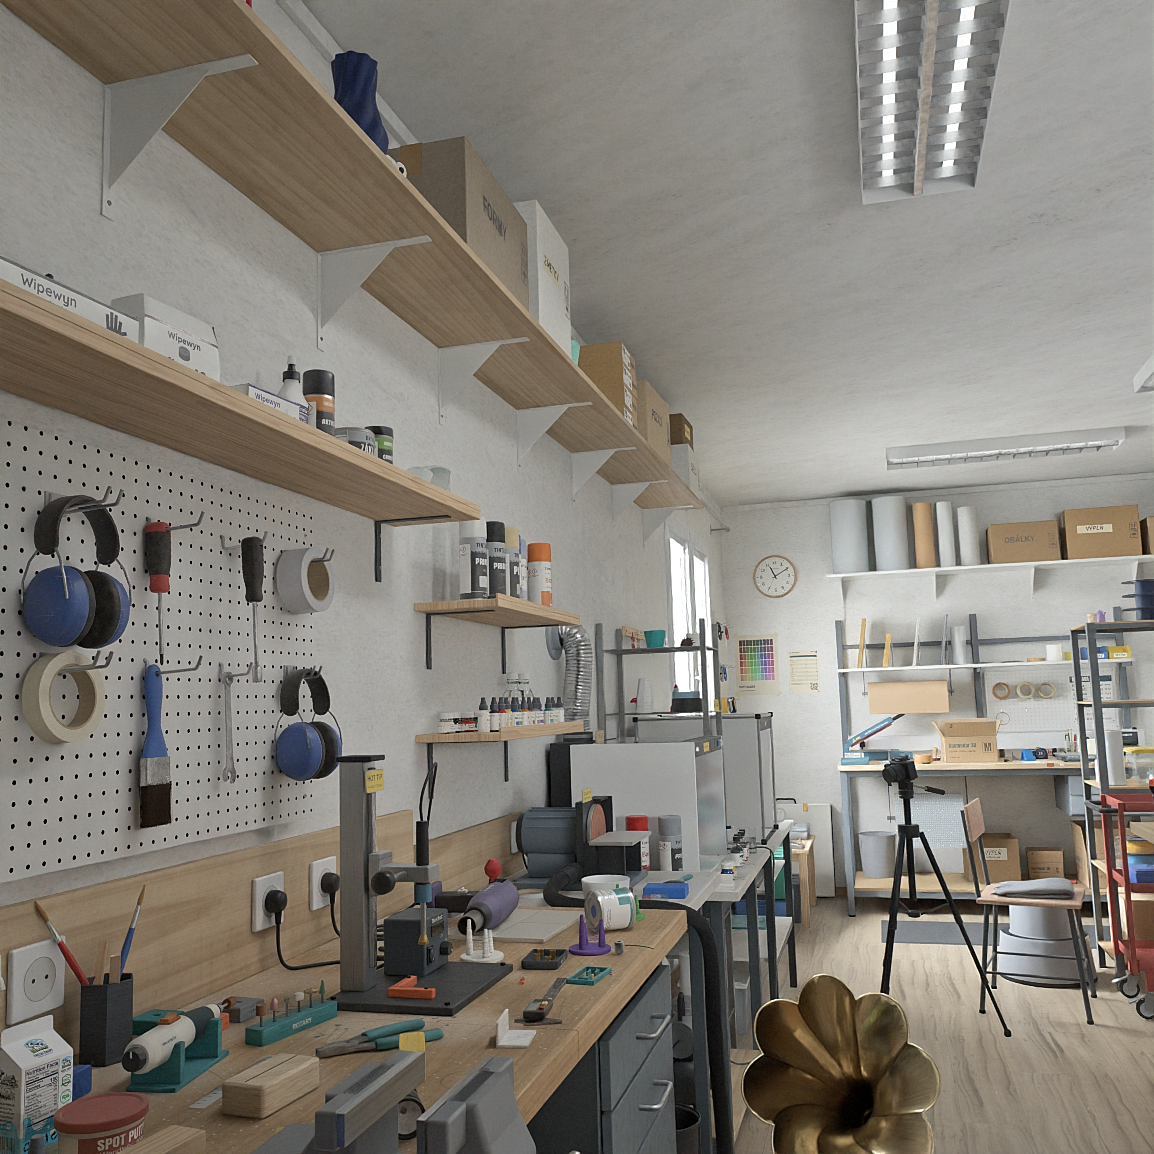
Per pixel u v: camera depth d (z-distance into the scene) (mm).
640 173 2776
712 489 6947
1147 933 4679
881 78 2376
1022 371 4593
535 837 2708
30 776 1279
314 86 1542
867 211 3034
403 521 2261
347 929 1547
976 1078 3629
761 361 4350
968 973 4993
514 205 2641
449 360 2665
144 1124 1087
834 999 1951
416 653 2431
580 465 3809
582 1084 1593
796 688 7289
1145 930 4682
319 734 1797
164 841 1508
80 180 1460
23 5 1344
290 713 1784
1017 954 4675
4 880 1232
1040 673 6876
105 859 1392
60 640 1266
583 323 3855
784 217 3055
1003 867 6478
